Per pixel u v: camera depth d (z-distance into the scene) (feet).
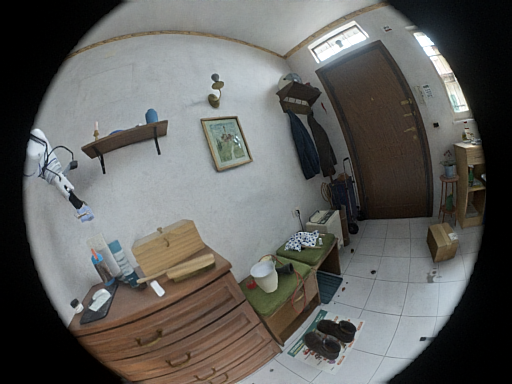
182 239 1.759
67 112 0.886
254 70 3.950
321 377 0.892
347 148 5.207
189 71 2.635
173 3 1.108
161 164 2.293
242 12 2.308
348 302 2.412
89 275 1.154
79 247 1.148
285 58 5.324
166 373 0.580
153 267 1.418
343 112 4.695
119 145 1.735
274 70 4.627
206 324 1.122
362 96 3.820
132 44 1.547
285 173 4.179
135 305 0.824
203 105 2.847
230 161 3.133
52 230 0.730
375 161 4.414
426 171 2.786
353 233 4.913
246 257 3.144
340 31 2.935
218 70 3.128
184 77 2.565
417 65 1.394
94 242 1.372
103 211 1.584
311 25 3.116
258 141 3.691
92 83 1.170
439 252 1.409
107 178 1.669
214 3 1.653
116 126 1.746
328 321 2.047
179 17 1.765
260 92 3.966
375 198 4.842
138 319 0.744
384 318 1.439
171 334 0.877
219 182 2.954
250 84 3.759
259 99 3.899
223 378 0.972
